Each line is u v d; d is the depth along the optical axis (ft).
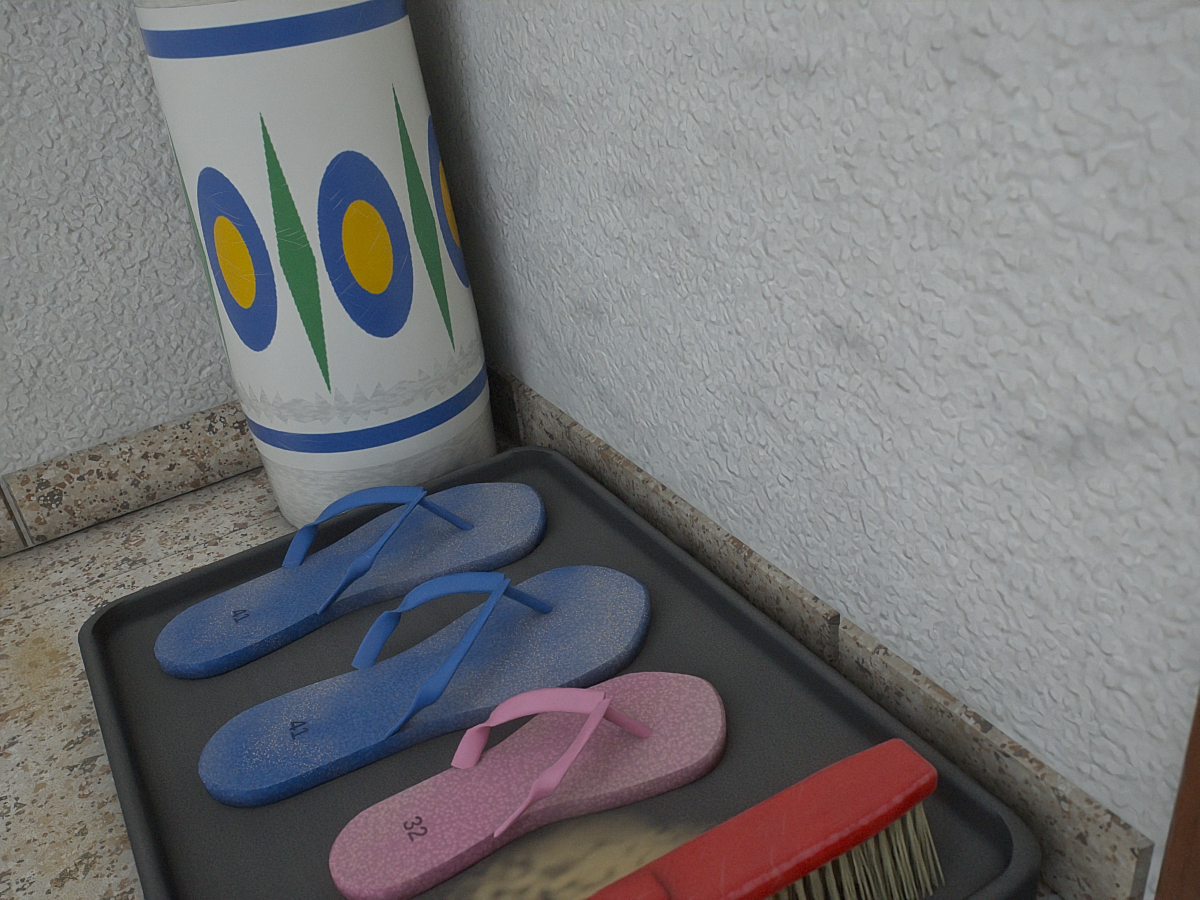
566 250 2.476
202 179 2.395
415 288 2.555
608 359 2.481
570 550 2.467
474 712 1.986
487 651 2.117
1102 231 1.239
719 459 2.193
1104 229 1.236
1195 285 1.163
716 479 2.232
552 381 2.817
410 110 2.457
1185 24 1.076
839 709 1.915
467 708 1.990
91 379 2.893
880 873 1.564
